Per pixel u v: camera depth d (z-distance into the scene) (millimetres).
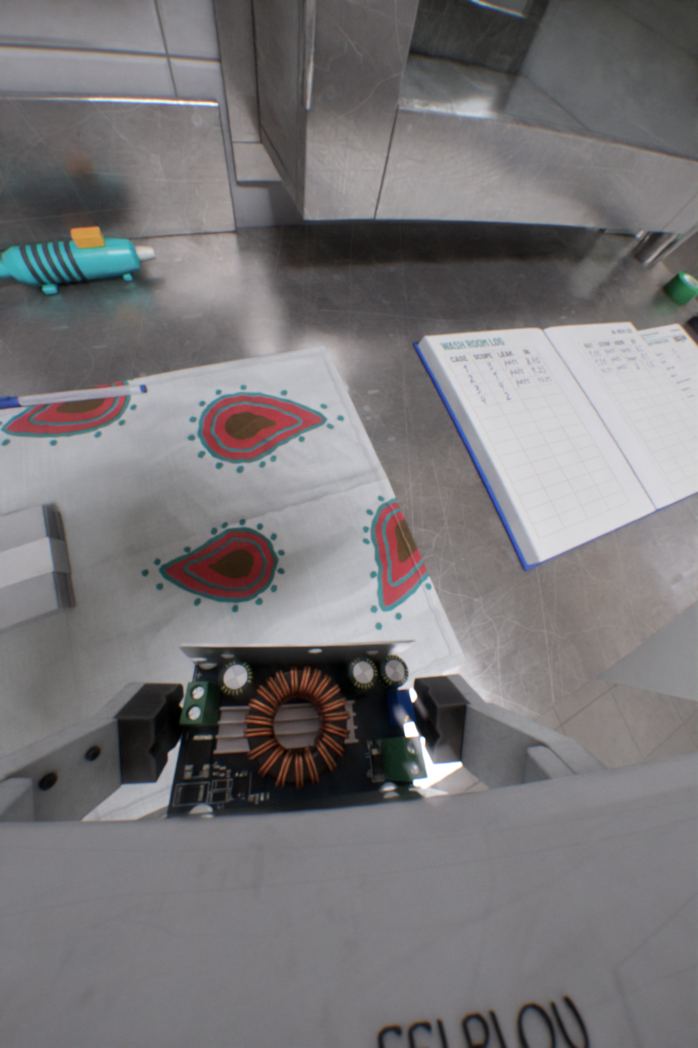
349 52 155
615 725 1077
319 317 296
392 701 91
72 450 211
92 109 207
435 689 80
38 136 208
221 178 274
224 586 200
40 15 170
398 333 308
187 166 257
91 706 164
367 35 151
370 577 219
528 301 374
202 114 231
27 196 235
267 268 309
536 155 238
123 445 219
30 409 215
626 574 260
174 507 211
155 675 176
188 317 269
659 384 347
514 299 369
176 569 198
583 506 260
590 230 495
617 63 375
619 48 368
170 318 266
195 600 194
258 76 222
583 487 267
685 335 426
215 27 199
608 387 324
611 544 268
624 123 392
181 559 200
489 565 239
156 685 76
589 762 53
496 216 280
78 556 189
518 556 245
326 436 251
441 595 224
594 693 1105
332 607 207
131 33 189
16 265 227
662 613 254
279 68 186
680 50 323
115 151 232
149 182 258
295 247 329
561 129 230
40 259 231
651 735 1087
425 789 72
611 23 366
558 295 393
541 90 463
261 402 251
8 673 162
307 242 335
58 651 170
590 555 260
